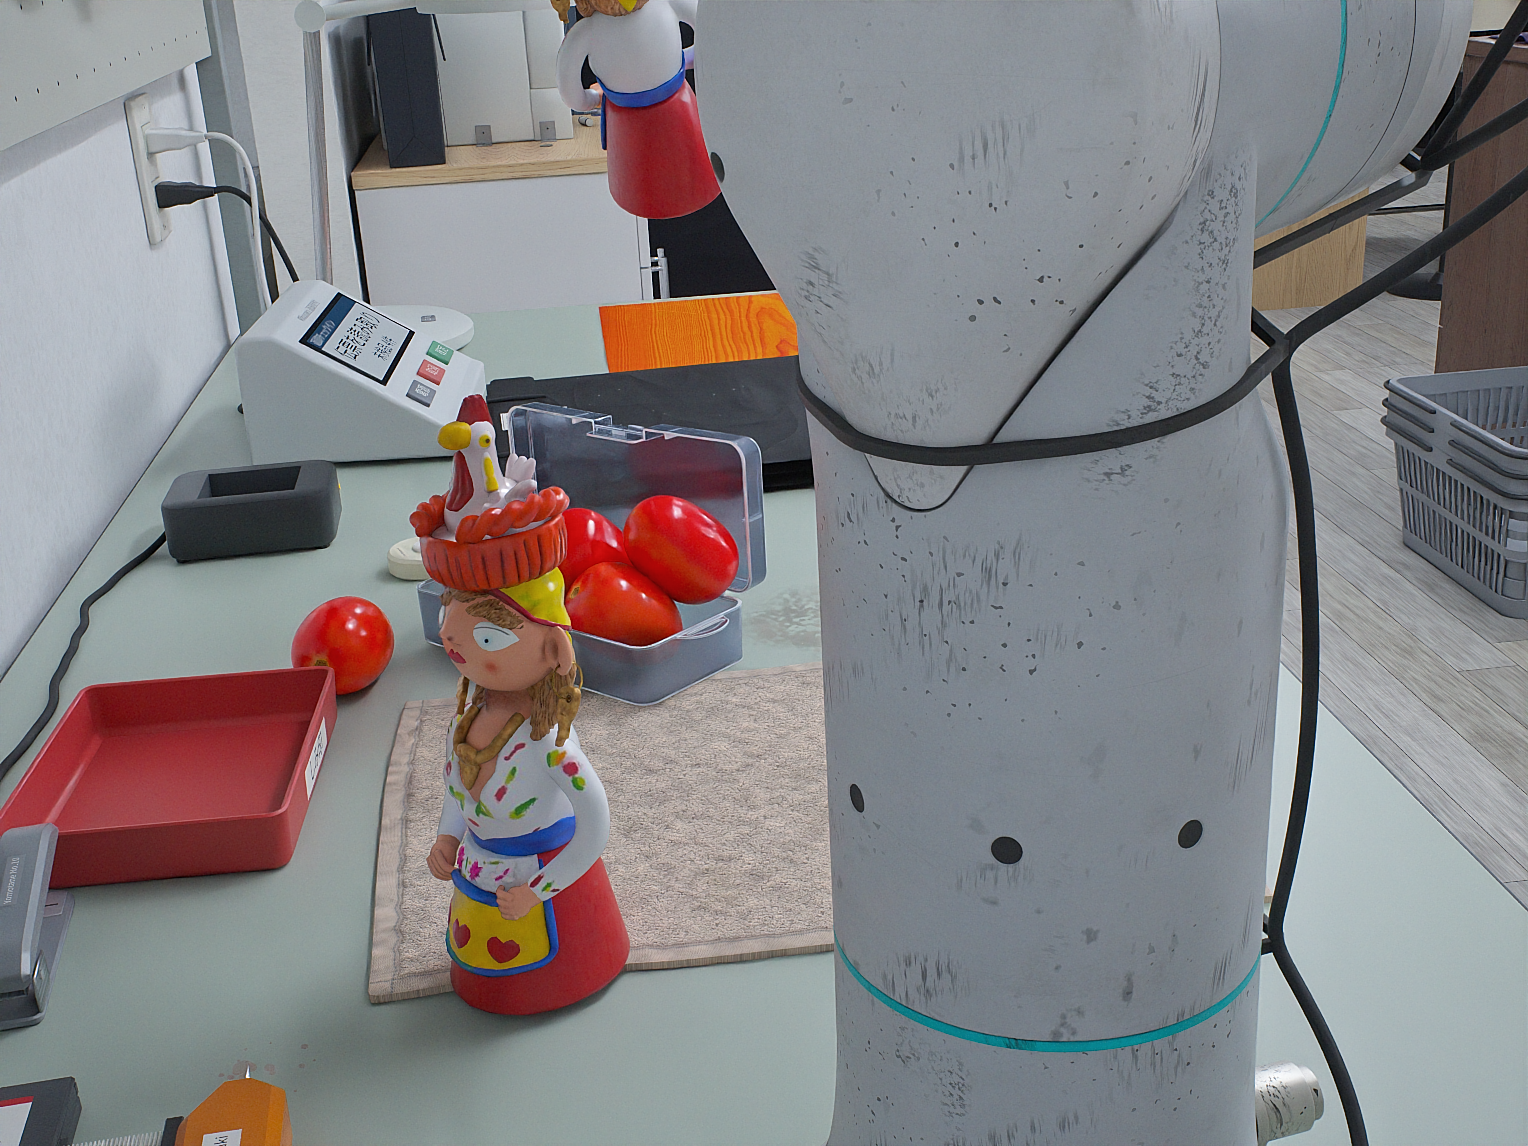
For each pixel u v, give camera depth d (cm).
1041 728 41.8
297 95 283.8
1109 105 33.8
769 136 39.0
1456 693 273.1
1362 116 42.8
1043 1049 45.2
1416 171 49.0
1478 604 305.2
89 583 115.1
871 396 39.8
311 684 92.8
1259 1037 64.2
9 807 79.8
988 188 35.7
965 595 41.1
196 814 83.8
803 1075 63.5
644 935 71.8
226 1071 65.4
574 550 96.0
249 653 102.7
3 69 105.3
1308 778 47.3
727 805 81.8
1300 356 465.5
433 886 76.4
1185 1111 46.8
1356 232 510.6
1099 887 43.3
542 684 64.6
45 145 123.8
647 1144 60.4
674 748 87.4
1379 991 66.4
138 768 88.7
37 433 115.8
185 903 76.8
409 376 141.1
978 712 42.1
